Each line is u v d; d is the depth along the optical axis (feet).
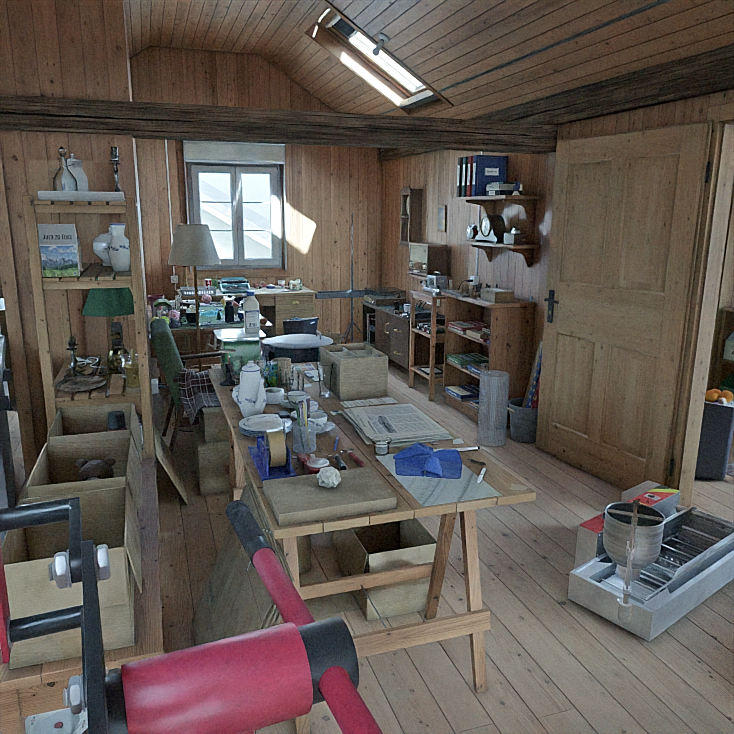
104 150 11.644
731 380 17.325
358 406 9.245
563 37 11.949
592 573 8.764
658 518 8.212
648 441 11.854
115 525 6.722
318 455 7.377
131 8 16.389
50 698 5.536
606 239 12.273
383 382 9.703
